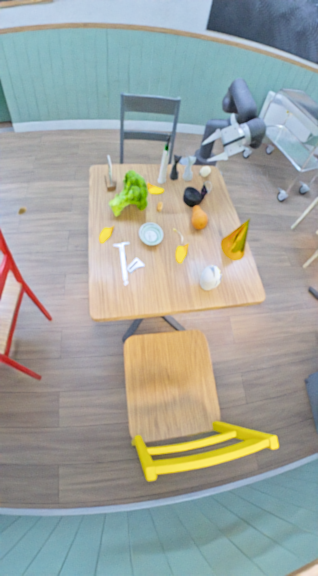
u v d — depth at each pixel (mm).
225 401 1400
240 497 966
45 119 2304
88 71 1992
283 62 1988
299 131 2537
